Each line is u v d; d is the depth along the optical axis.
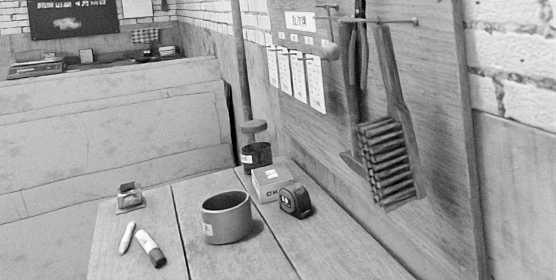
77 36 3.518
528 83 0.438
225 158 1.598
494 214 0.499
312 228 0.804
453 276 0.584
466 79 0.508
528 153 0.444
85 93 1.437
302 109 1.014
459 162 0.517
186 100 1.573
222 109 1.633
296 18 0.979
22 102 1.354
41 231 1.304
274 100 1.292
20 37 3.347
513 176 0.466
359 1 0.630
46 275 1.292
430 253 0.595
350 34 0.705
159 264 0.714
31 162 1.330
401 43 0.602
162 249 0.767
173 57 3.526
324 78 0.870
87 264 1.343
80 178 1.378
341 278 0.658
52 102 1.390
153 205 0.938
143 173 1.464
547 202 0.430
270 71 1.100
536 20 0.421
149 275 0.695
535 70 0.429
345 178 0.831
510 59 0.456
